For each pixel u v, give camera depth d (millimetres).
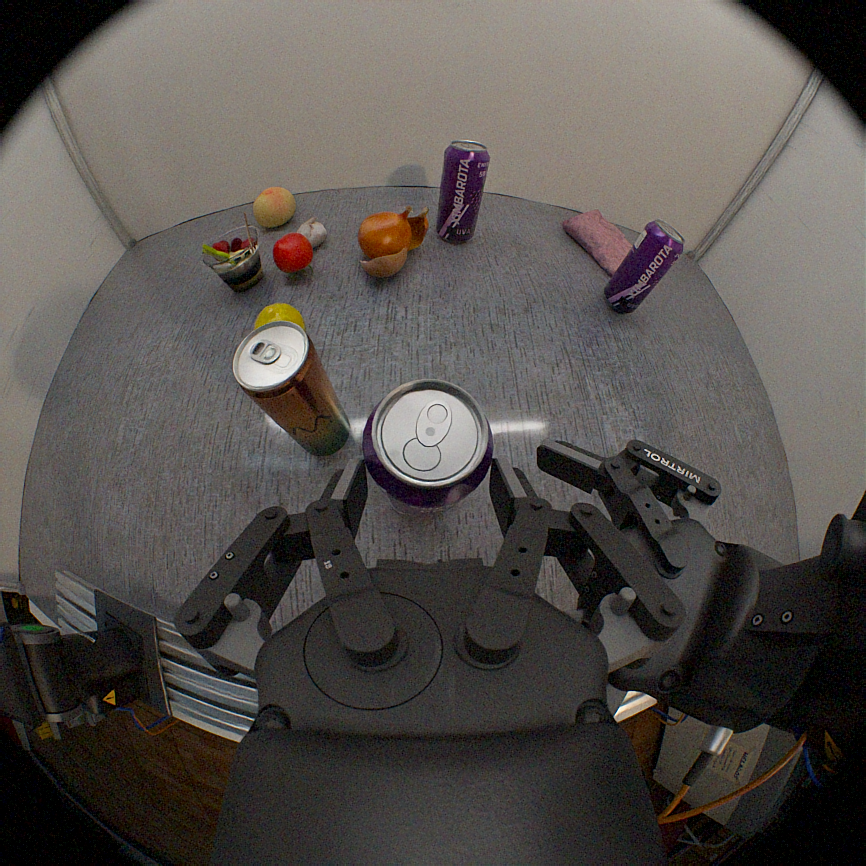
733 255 435
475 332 362
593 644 50
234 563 70
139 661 146
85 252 287
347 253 403
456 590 69
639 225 536
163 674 154
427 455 130
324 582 63
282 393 164
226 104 231
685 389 373
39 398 244
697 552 88
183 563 231
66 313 286
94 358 305
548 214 509
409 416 136
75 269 275
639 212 499
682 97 182
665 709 751
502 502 122
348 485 117
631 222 533
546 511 98
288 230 425
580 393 345
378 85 279
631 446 138
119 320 337
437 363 340
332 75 243
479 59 230
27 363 196
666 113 235
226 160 351
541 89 275
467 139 397
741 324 470
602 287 431
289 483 278
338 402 248
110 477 246
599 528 87
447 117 353
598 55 172
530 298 396
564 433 323
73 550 195
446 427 135
